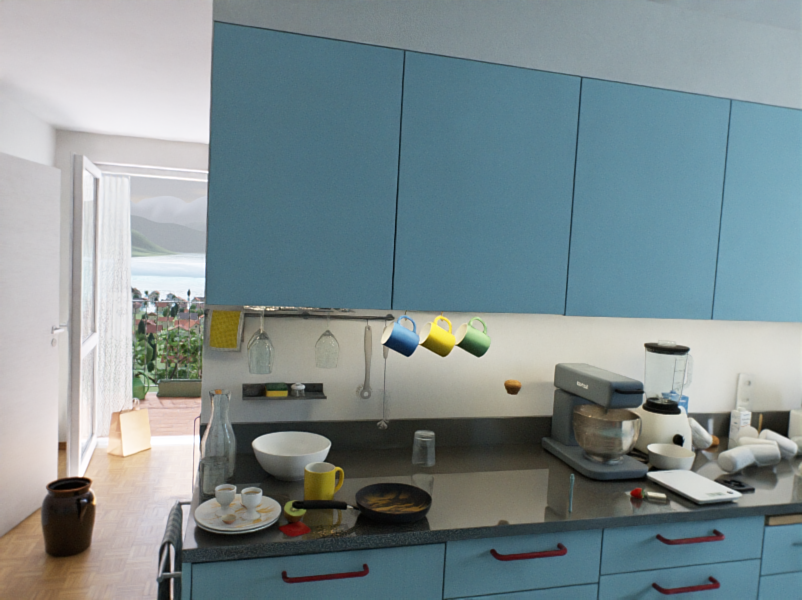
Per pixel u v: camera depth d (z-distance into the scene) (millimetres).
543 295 1791
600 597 1611
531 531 1514
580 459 1927
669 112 1856
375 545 1405
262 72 1526
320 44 1558
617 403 1835
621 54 1796
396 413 2067
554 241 1786
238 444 1912
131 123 3995
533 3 1708
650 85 1832
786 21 1898
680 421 2116
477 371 2136
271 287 1575
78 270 3743
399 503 1578
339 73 1577
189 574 1315
